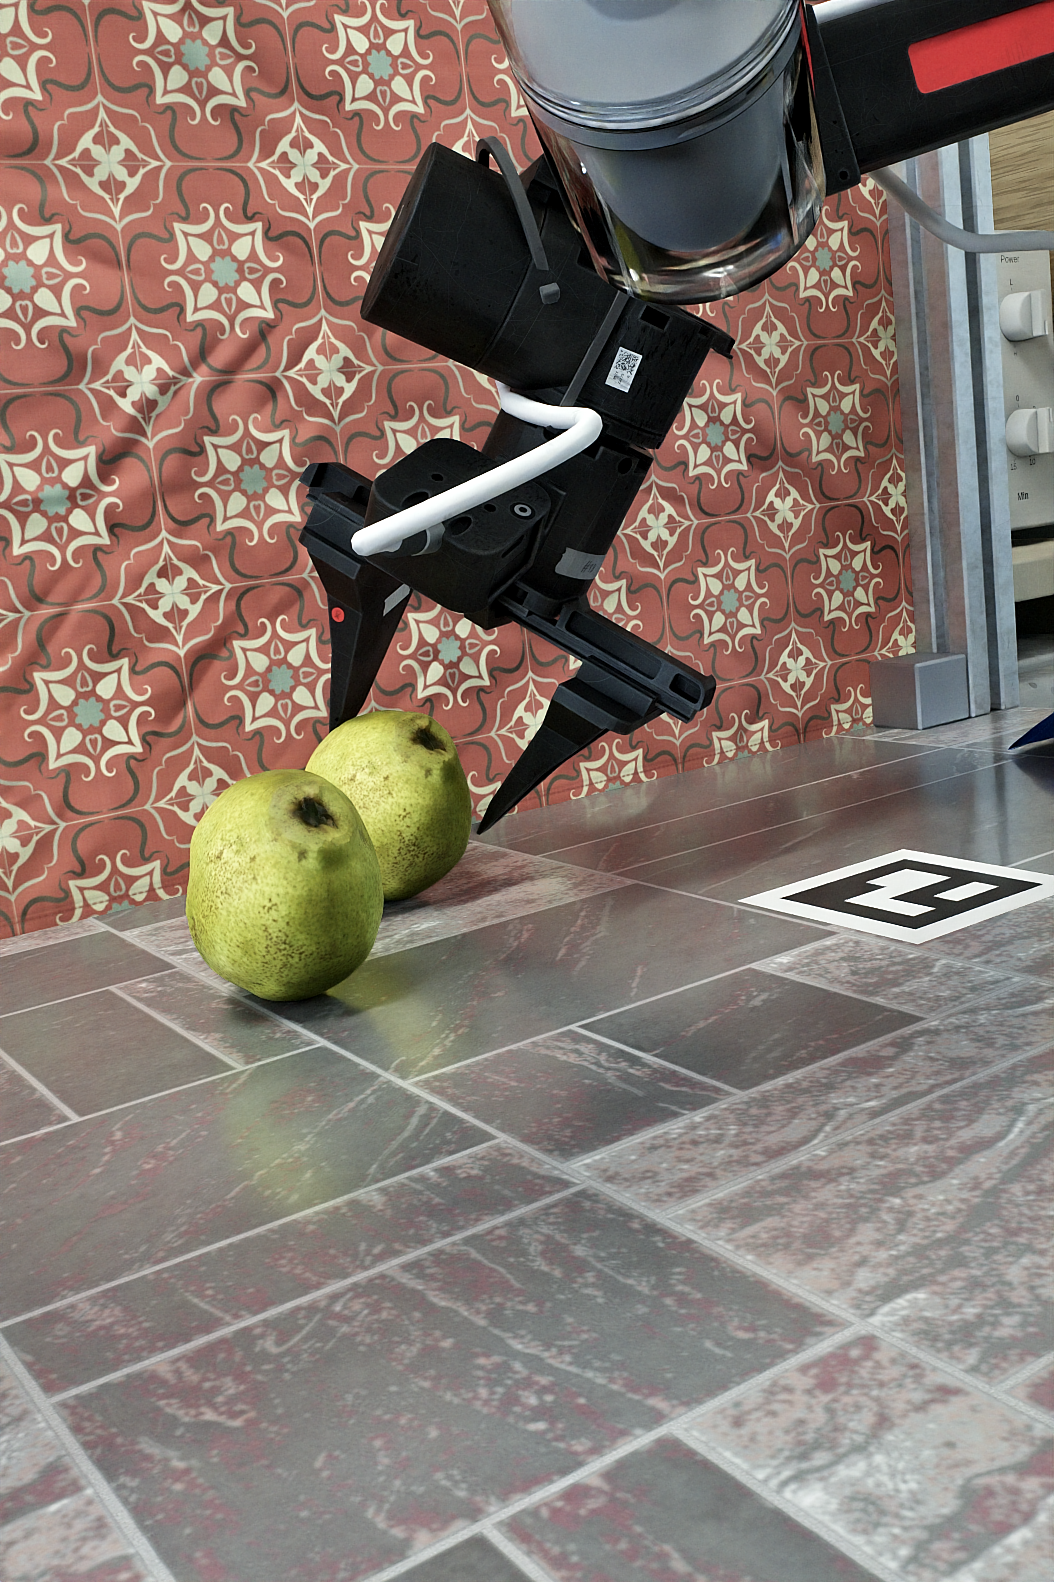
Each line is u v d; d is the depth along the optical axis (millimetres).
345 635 591
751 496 802
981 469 847
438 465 495
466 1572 224
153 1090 430
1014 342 1335
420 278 500
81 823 625
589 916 553
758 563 809
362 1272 316
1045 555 1242
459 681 716
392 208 674
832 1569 216
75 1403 279
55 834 619
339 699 603
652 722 781
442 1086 410
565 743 567
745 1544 223
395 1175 359
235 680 655
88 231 603
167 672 639
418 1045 443
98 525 617
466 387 703
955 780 706
